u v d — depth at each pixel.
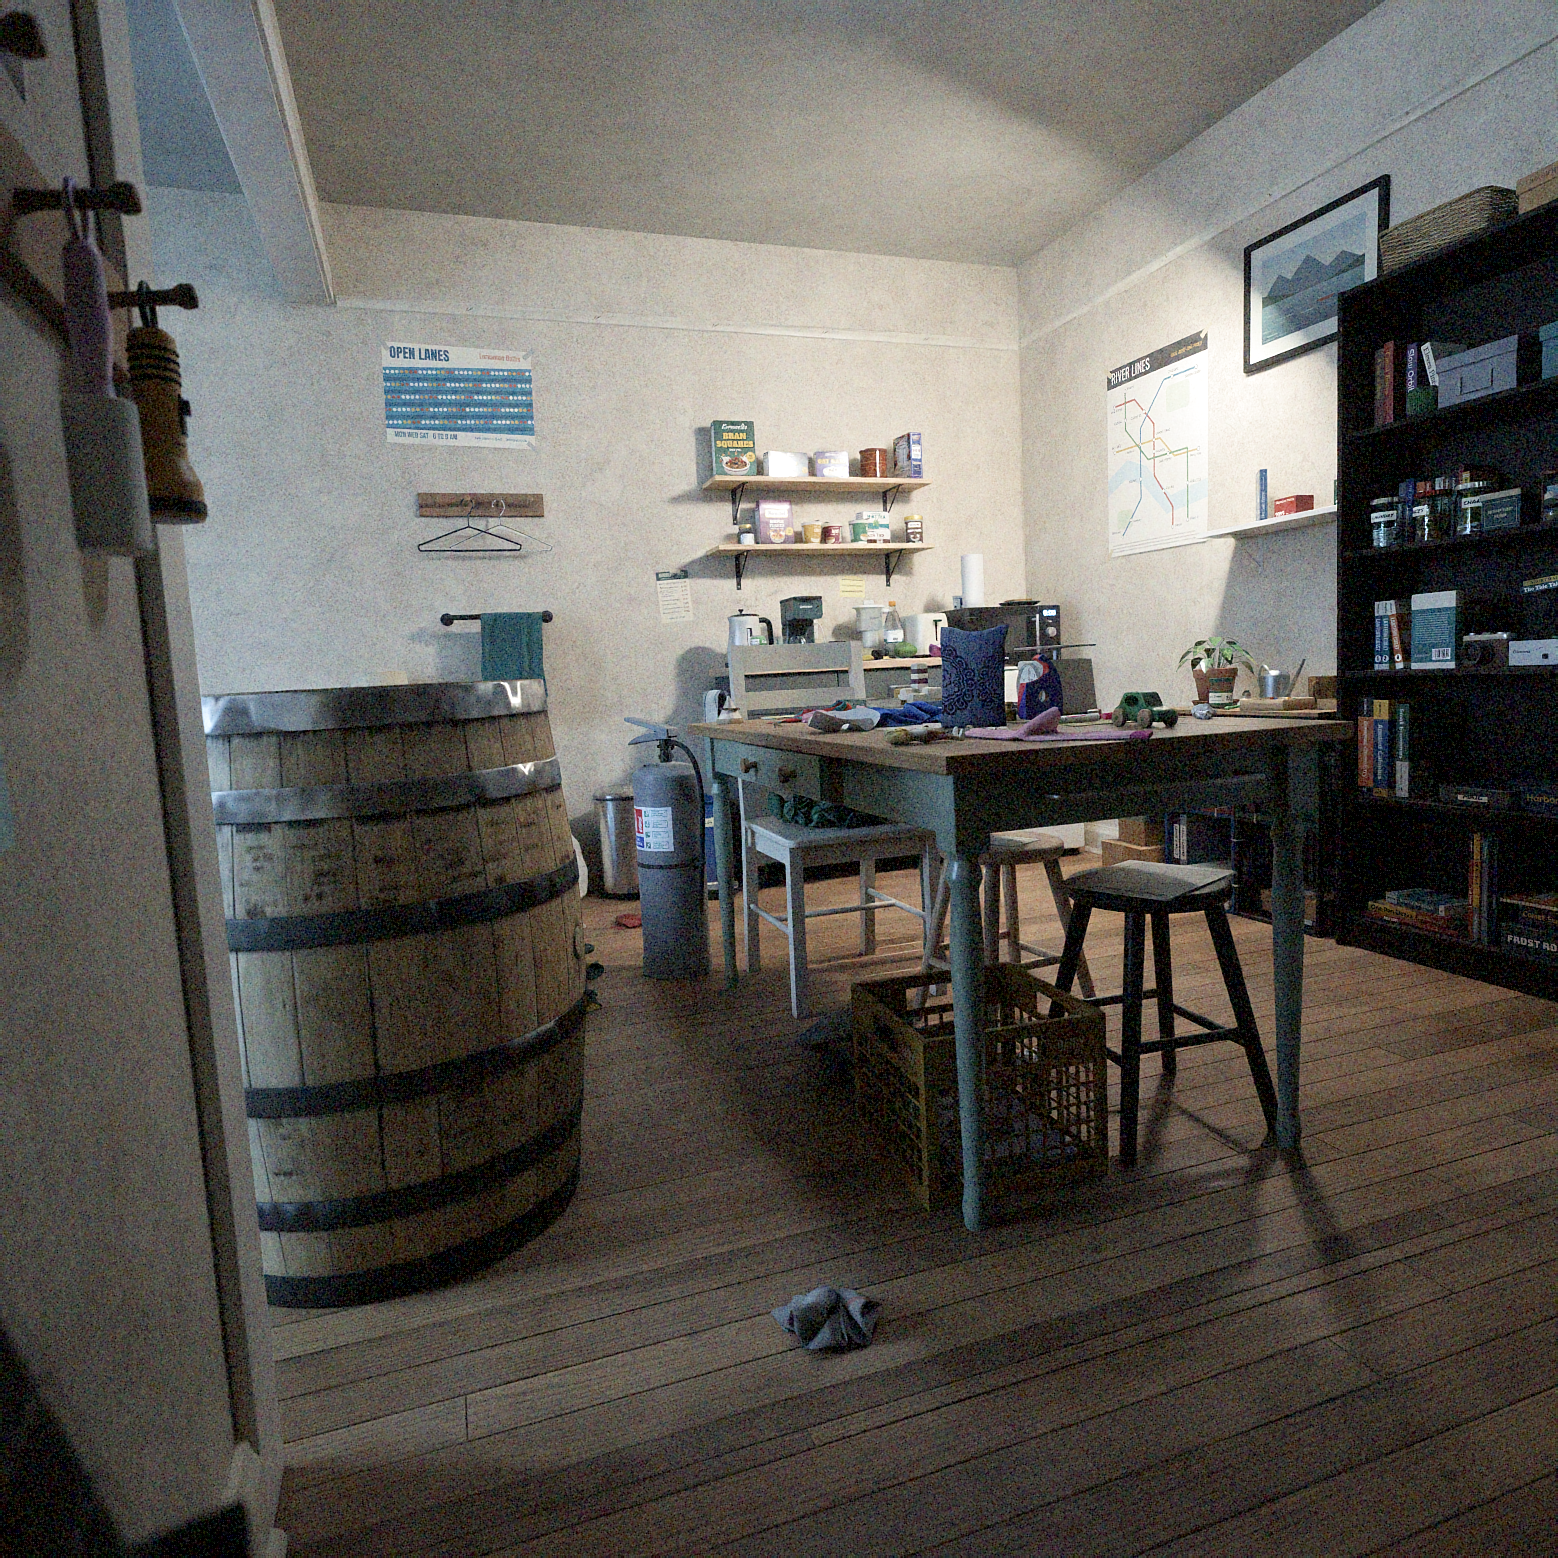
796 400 4.444
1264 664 3.538
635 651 4.293
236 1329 1.011
